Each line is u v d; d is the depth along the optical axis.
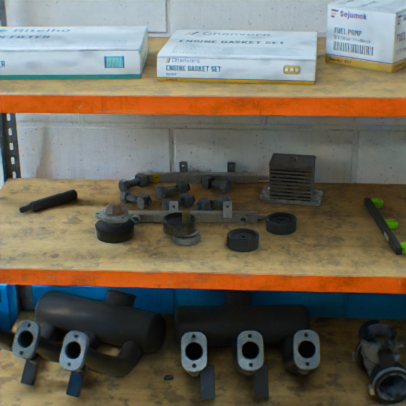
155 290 2.379
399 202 2.067
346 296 2.349
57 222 1.985
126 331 2.148
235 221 1.969
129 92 1.639
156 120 2.193
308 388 2.041
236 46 1.754
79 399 2.012
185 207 2.048
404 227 1.939
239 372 2.081
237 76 1.684
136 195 2.063
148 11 2.089
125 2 2.085
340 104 1.601
